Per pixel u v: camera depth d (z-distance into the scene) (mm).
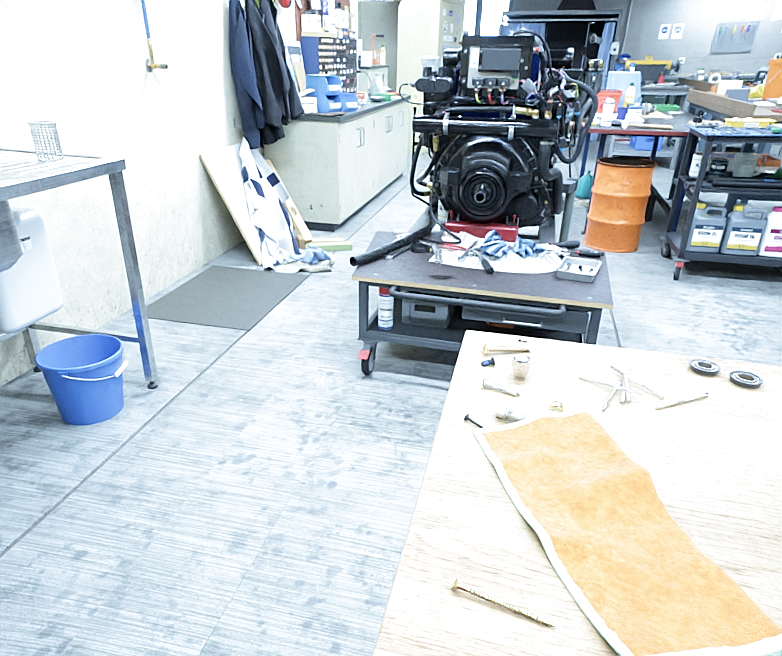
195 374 2536
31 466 1974
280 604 1499
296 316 3108
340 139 4326
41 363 2153
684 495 538
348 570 1598
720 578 444
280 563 1616
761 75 9661
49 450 2051
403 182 6364
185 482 1909
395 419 2250
